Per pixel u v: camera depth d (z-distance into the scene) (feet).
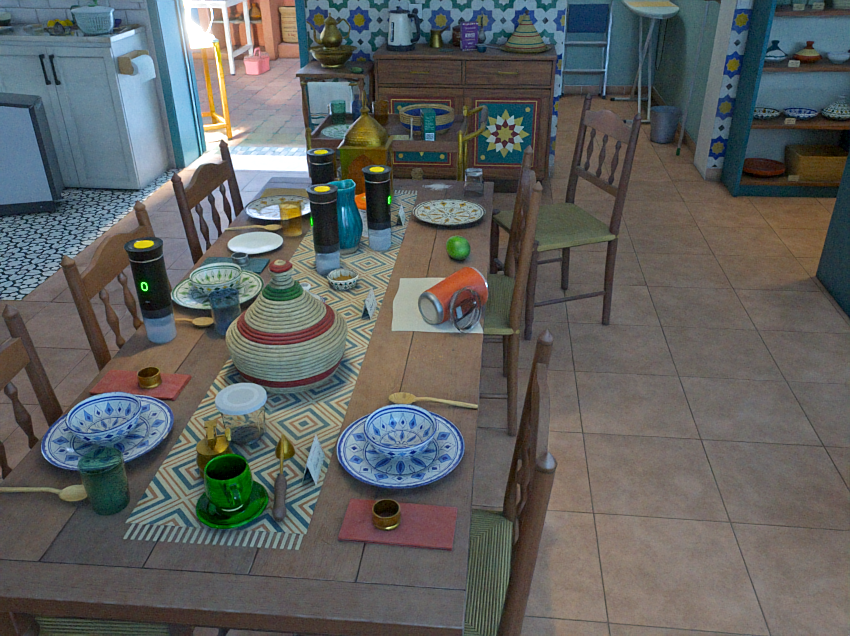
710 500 7.866
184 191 7.814
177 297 6.516
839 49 15.288
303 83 15.057
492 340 9.686
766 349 10.479
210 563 3.976
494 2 15.508
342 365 5.644
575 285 12.270
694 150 18.331
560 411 9.247
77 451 4.760
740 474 8.219
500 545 5.358
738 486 8.053
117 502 4.389
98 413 4.961
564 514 7.699
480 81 14.983
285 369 5.137
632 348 10.531
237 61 29.799
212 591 3.815
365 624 3.661
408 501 4.366
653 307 11.582
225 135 20.379
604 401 9.422
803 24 15.135
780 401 9.399
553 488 8.038
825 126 14.987
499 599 4.946
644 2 21.116
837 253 11.708
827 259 12.048
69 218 15.073
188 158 18.042
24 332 5.294
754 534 7.448
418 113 10.947
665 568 7.076
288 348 5.123
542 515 3.907
